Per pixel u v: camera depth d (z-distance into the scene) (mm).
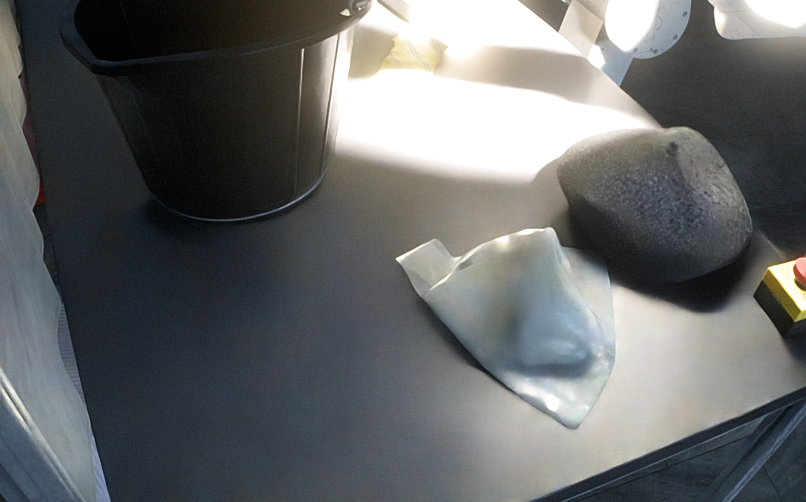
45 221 1917
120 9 702
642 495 1546
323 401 717
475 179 864
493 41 1031
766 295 768
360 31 1035
